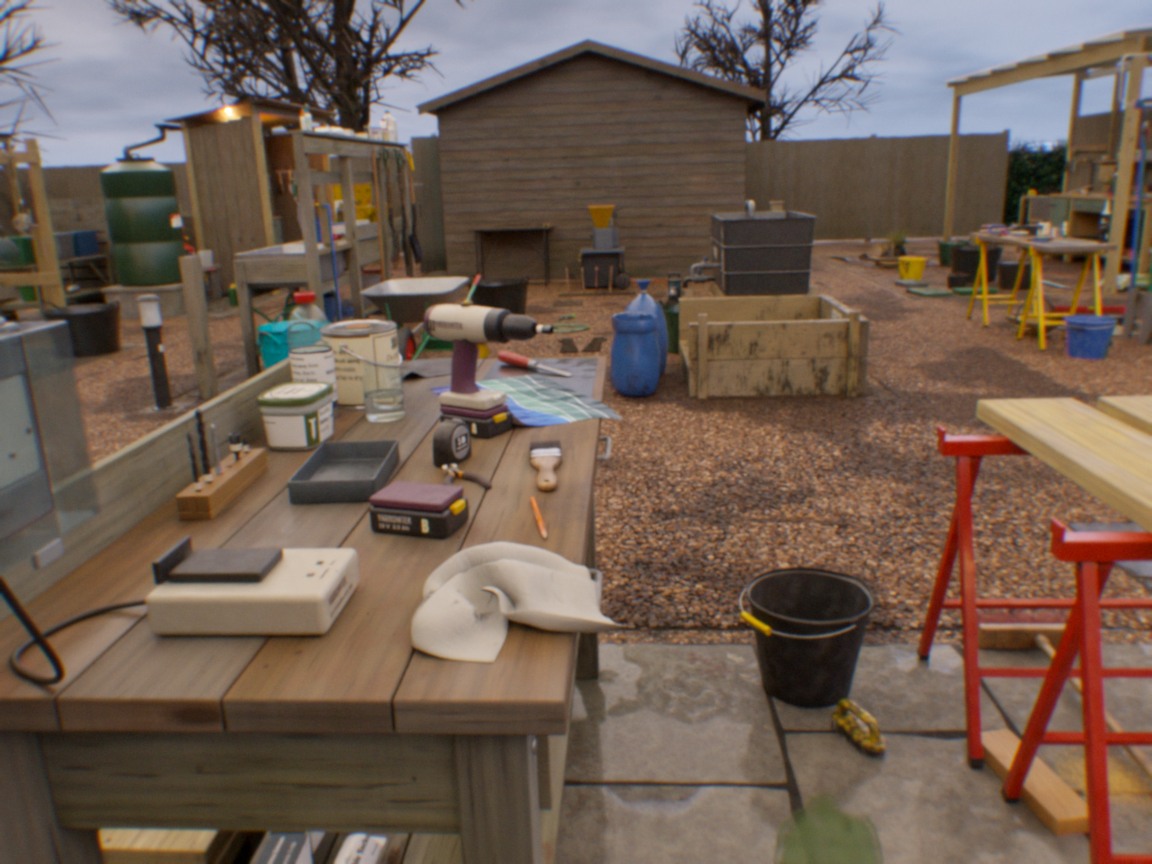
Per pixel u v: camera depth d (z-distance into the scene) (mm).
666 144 11074
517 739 833
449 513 1147
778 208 8642
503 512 1234
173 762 877
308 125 6171
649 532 3383
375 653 876
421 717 798
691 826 1856
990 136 15636
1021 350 6411
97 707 816
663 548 3236
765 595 2408
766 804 1913
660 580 2993
